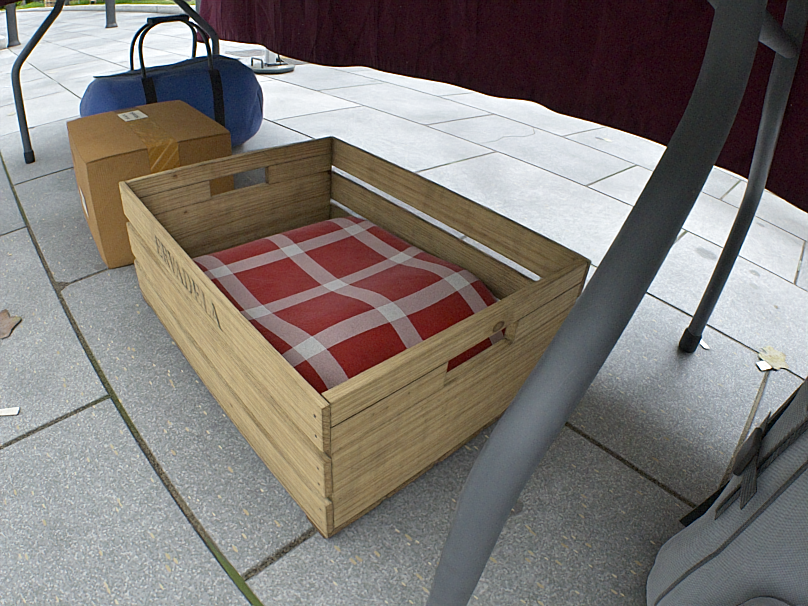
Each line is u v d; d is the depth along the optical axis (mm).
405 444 452
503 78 956
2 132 1409
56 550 386
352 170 811
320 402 342
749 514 280
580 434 591
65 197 995
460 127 1656
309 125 1522
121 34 3884
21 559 367
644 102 767
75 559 384
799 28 366
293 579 411
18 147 1274
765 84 622
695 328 719
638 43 731
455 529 229
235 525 448
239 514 459
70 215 926
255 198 776
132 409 547
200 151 782
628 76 769
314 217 880
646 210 207
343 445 381
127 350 627
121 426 523
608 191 1302
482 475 207
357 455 403
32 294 699
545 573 436
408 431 443
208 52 1116
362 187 812
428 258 673
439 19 1000
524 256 613
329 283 628
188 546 421
